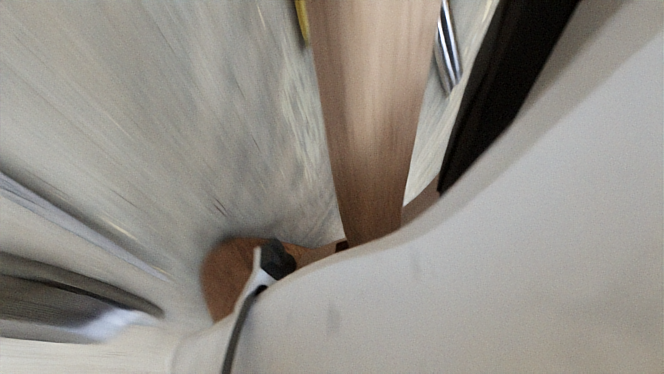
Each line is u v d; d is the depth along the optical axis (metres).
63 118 0.101
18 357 0.158
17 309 0.105
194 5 0.096
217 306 0.122
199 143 0.105
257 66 0.103
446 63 0.133
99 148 0.104
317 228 0.140
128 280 0.130
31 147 0.104
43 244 0.119
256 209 0.119
